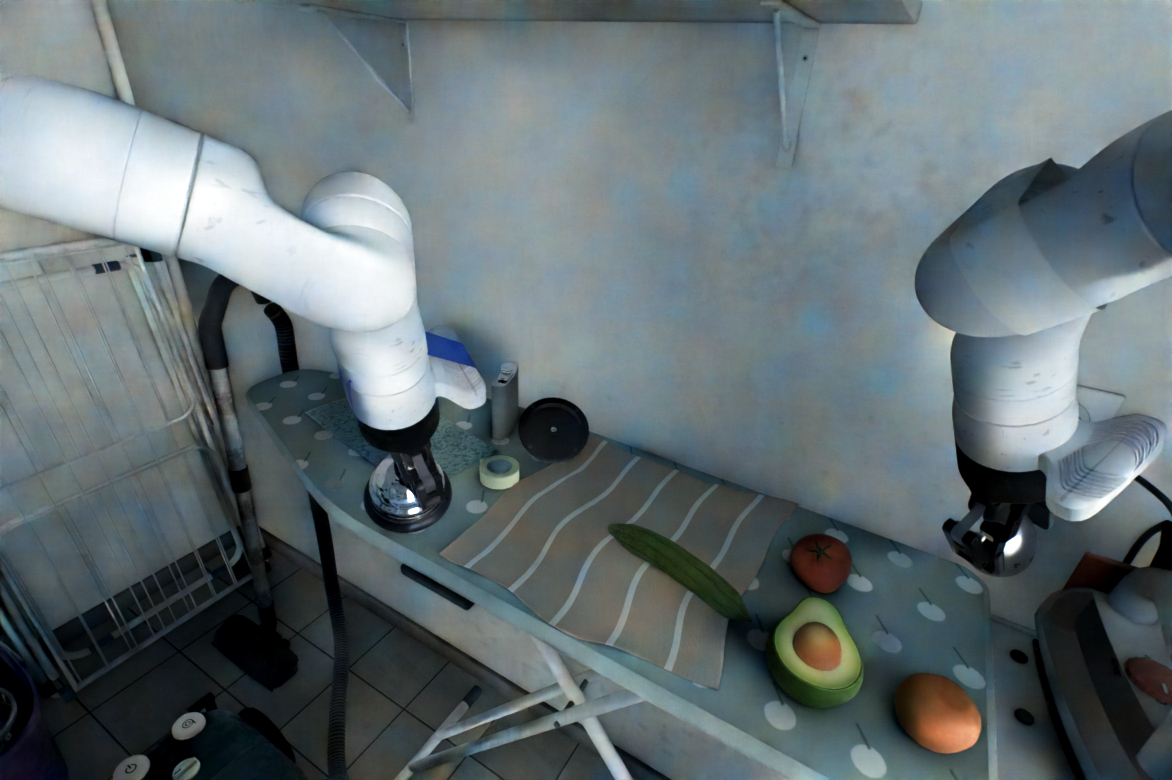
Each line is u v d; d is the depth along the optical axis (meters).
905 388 0.707
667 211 0.775
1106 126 0.531
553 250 0.892
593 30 0.734
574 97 0.781
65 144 0.266
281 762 1.101
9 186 0.268
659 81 0.717
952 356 0.399
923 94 0.590
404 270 0.355
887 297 0.679
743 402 0.826
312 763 1.300
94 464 1.471
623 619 0.603
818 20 0.588
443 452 0.852
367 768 1.298
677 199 0.762
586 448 0.886
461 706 1.413
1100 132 0.535
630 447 0.897
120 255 1.390
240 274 0.330
